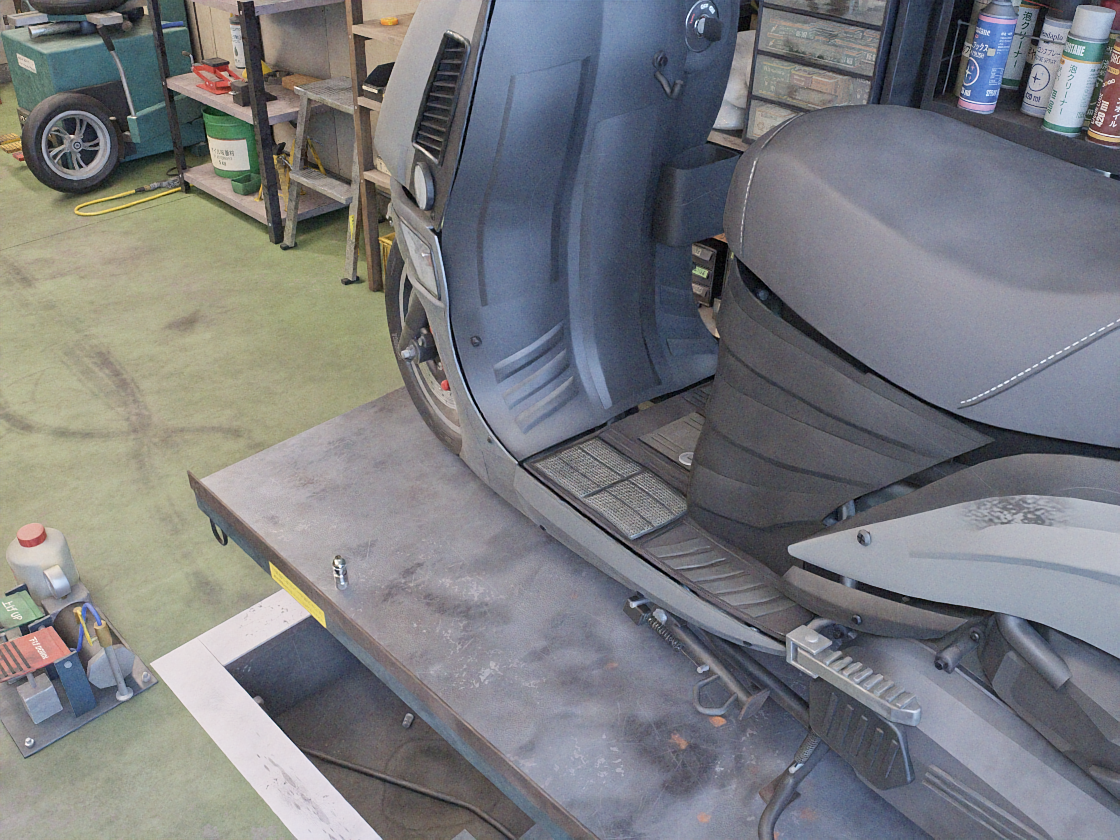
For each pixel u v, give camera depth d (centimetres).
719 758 121.1
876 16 173.4
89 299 316.9
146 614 200.8
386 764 200.2
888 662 87.4
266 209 350.0
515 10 96.8
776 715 126.9
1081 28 153.7
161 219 373.3
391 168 125.4
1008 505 68.6
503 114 102.6
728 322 95.0
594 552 110.8
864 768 89.2
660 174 118.9
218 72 352.2
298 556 149.9
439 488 164.9
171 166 422.4
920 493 76.0
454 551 151.9
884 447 78.7
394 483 165.7
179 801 164.5
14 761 169.5
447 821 189.6
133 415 261.5
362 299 321.1
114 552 216.2
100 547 217.4
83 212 377.9
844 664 85.5
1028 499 67.2
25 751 170.7
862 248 75.7
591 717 126.0
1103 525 63.0
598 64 103.6
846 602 85.6
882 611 82.3
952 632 88.9
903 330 72.8
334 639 212.4
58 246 351.0
